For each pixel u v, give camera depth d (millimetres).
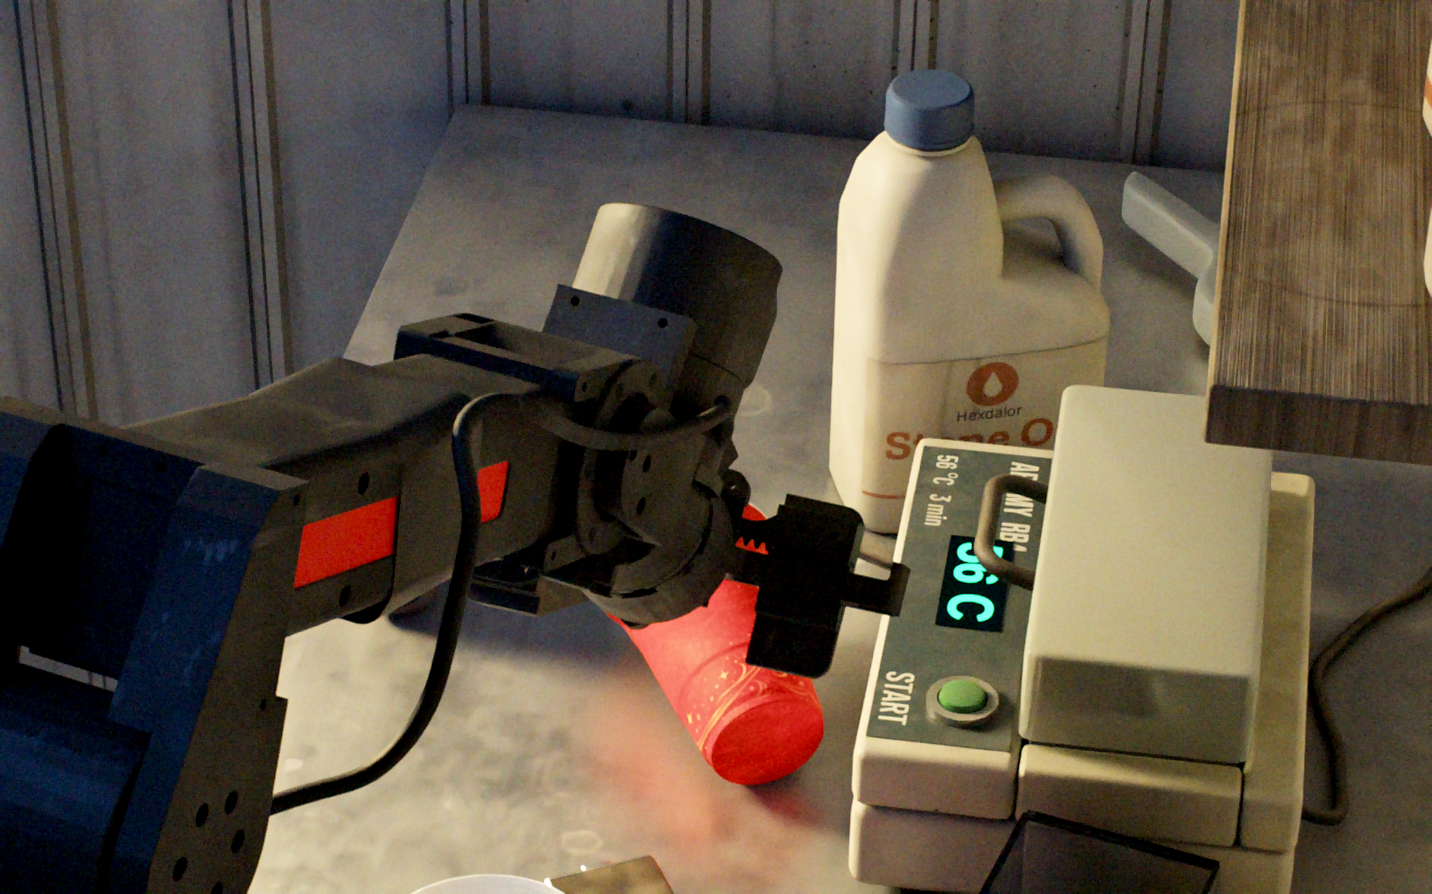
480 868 1412
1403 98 1120
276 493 828
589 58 1923
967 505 1493
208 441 880
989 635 1420
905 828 1377
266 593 834
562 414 1018
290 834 1426
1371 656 1537
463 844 1423
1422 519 1622
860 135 1925
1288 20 1161
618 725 1487
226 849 849
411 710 1493
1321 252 1042
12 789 826
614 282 1118
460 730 1483
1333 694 1515
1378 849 1433
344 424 925
